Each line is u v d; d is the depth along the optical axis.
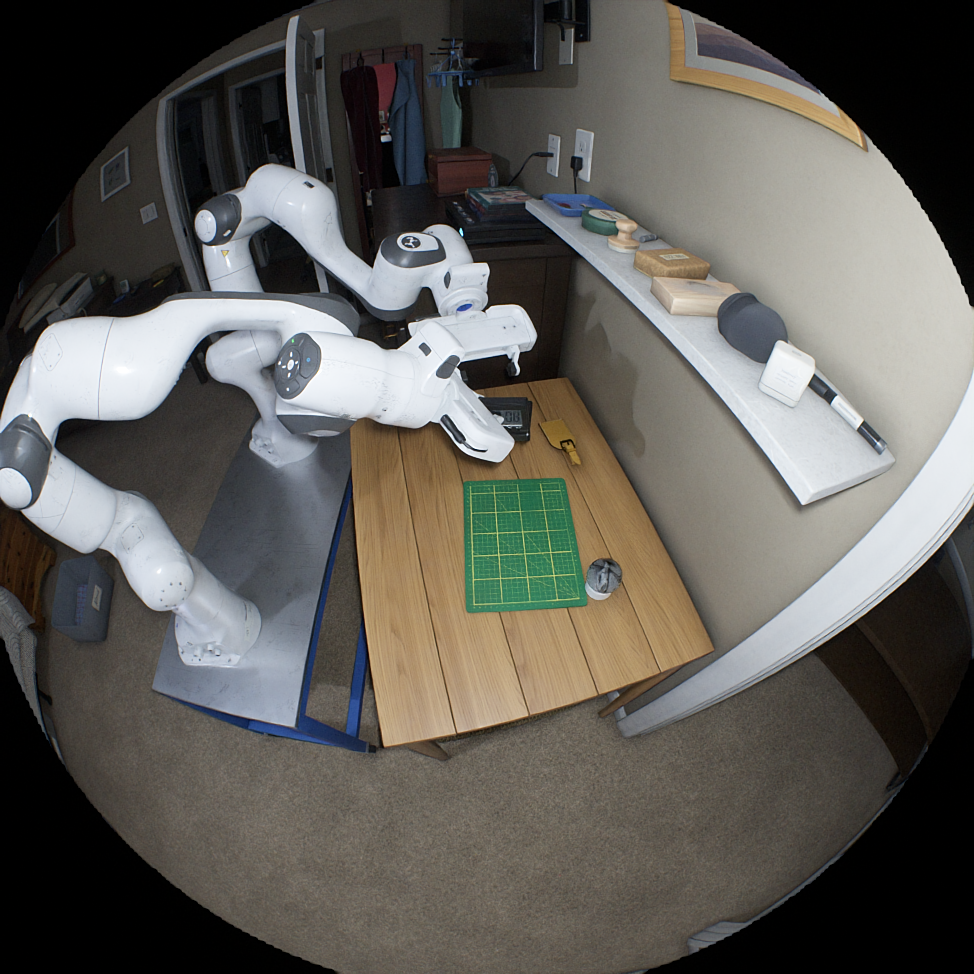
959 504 0.223
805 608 0.465
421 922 0.806
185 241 1.905
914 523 0.289
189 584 0.534
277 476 1.080
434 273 0.678
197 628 0.678
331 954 0.626
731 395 0.368
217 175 2.541
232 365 0.841
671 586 0.777
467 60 0.917
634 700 1.124
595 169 0.758
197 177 3.336
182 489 1.855
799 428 0.335
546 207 0.724
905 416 0.293
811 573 0.468
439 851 0.986
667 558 0.817
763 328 0.364
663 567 0.804
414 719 0.627
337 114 1.666
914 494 0.284
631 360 0.851
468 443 0.502
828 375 0.393
